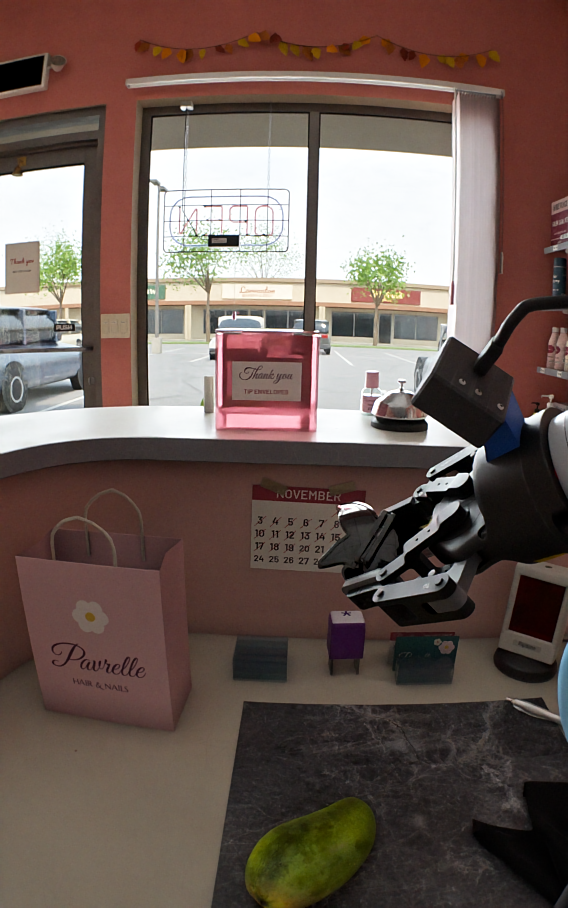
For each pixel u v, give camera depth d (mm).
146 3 1996
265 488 696
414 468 686
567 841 357
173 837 408
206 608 743
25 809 413
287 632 750
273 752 524
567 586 616
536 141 2132
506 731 546
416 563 303
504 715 574
